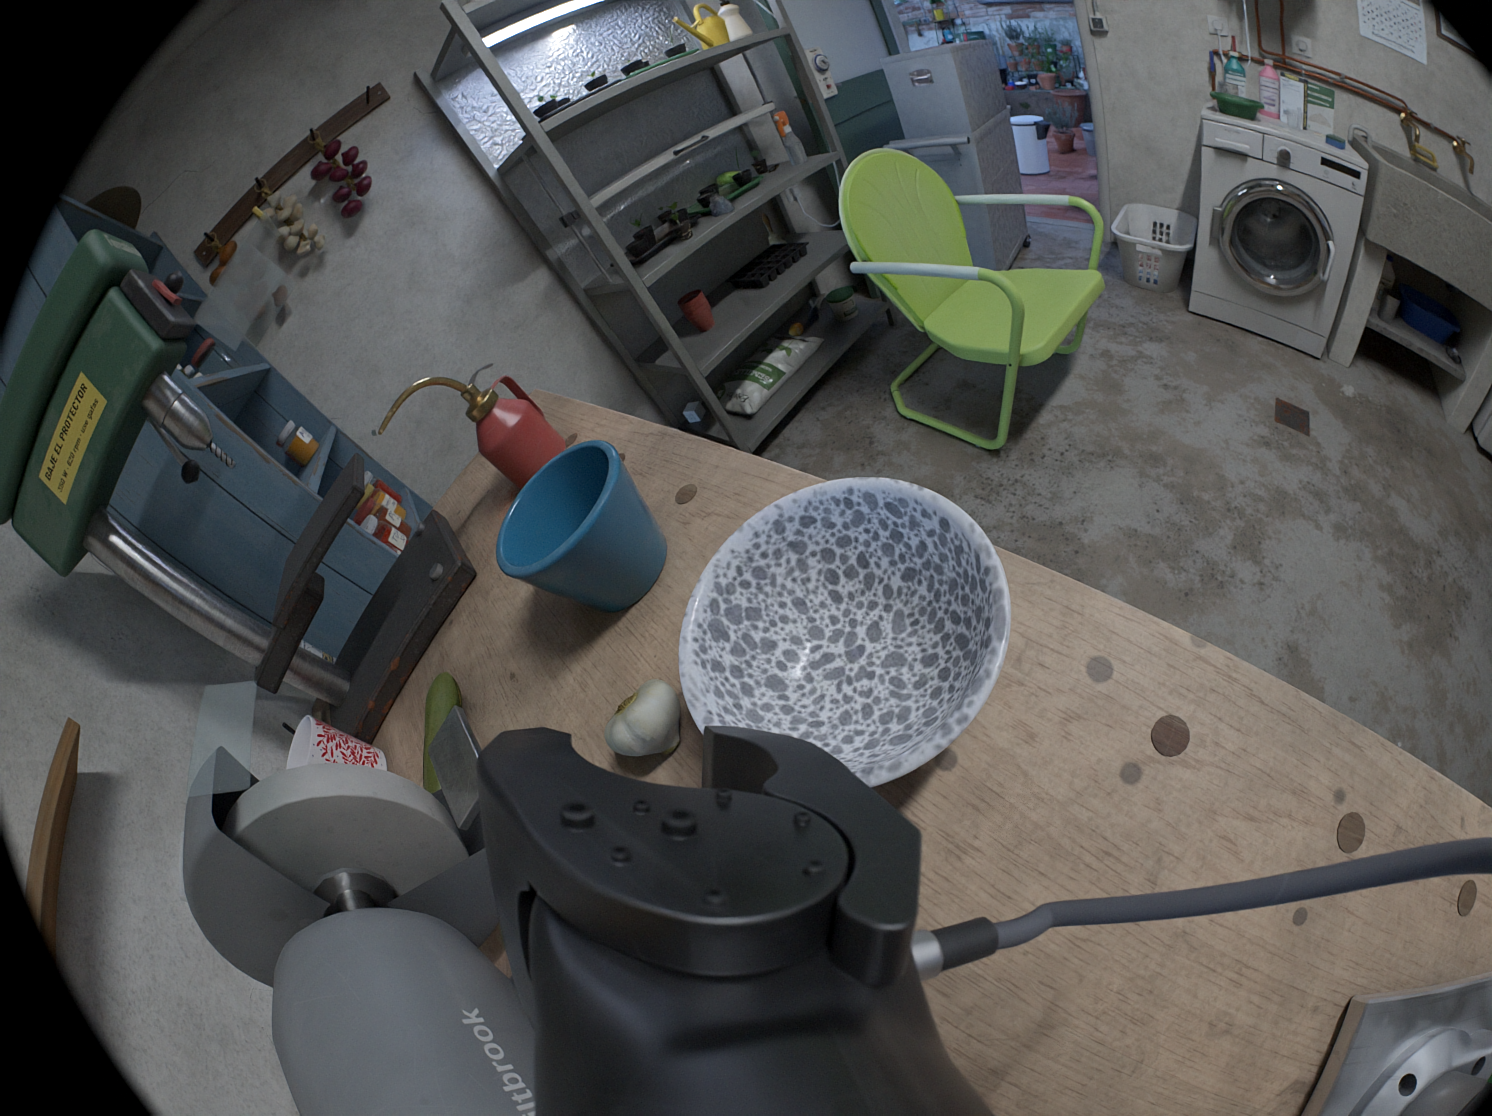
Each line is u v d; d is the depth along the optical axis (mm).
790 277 1489
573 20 715
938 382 1654
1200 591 992
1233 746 168
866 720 239
